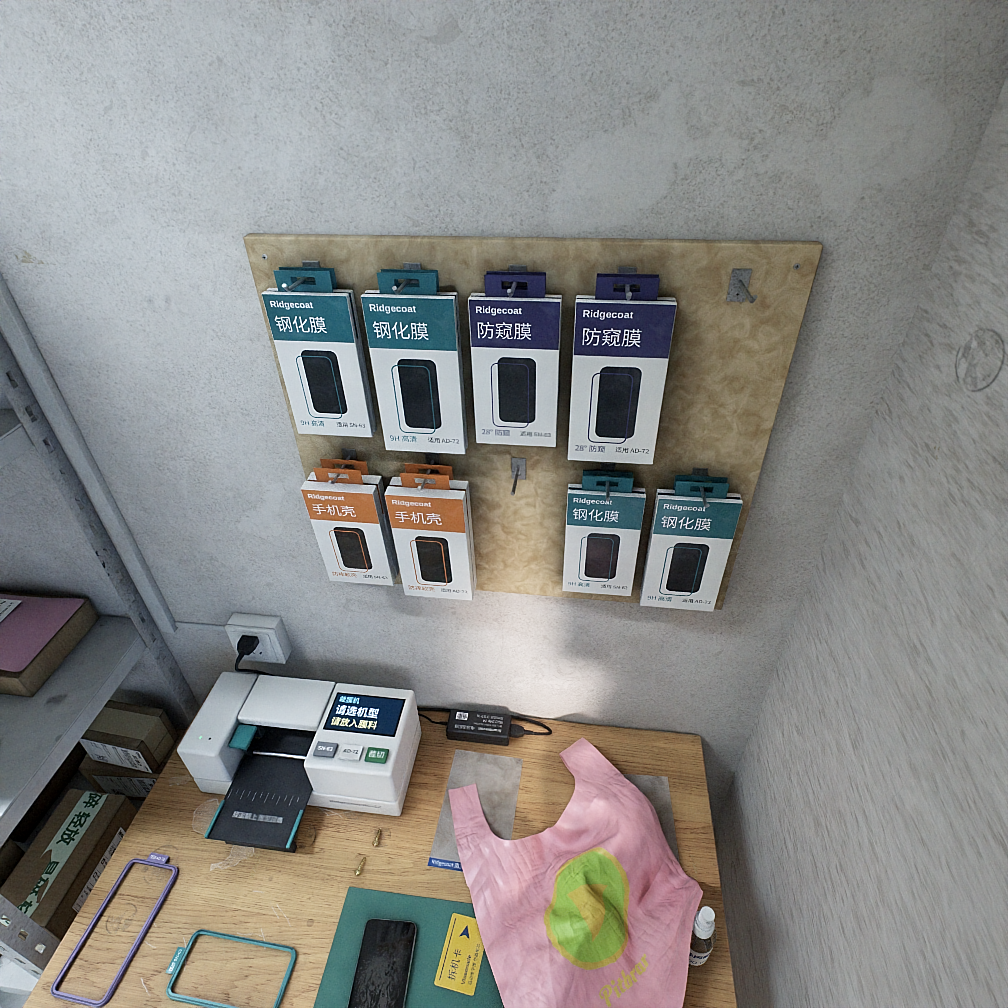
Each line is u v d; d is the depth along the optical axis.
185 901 0.899
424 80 0.560
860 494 0.719
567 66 0.540
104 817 1.098
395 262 0.645
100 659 1.028
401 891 0.903
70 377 0.809
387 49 0.550
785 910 0.868
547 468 0.776
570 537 0.798
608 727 1.107
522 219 0.621
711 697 1.033
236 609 1.055
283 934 0.863
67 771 1.291
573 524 0.784
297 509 0.898
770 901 0.929
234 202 0.647
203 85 0.586
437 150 0.593
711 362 0.666
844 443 0.723
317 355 0.686
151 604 1.054
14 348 0.776
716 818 1.263
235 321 0.729
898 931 0.585
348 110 0.582
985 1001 0.464
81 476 0.894
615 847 0.875
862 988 0.645
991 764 0.474
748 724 1.063
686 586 0.824
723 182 0.578
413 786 1.028
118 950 0.852
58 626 1.000
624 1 0.509
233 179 0.633
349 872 0.925
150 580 1.024
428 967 0.827
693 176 0.578
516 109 0.564
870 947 0.634
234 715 0.994
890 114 0.531
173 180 0.642
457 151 0.591
